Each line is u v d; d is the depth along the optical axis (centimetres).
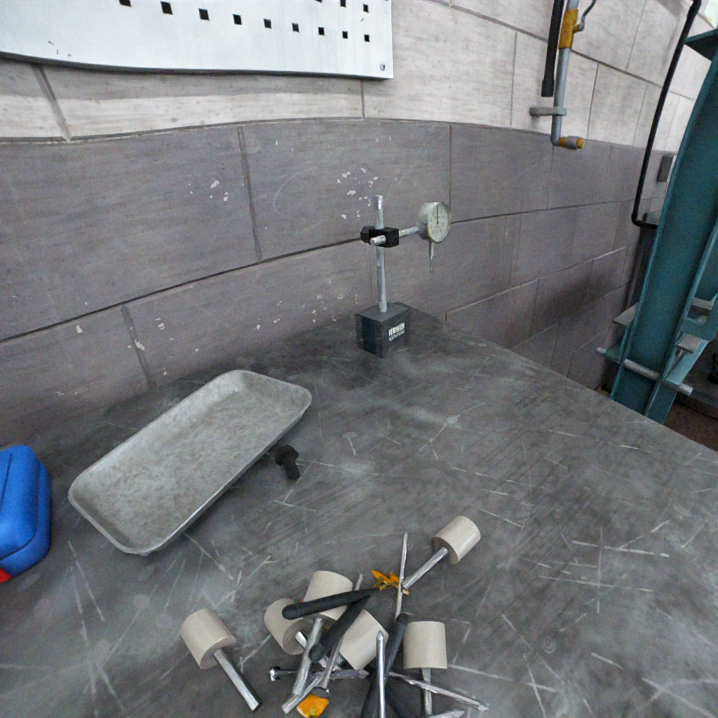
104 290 41.5
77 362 42.5
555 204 94.2
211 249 48.2
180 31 33.3
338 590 20.3
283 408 41.8
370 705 16.4
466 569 25.8
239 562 26.8
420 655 18.6
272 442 35.3
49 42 28.6
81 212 36.5
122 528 27.6
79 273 38.9
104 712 18.2
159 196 41.2
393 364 51.1
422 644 19.1
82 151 34.2
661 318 77.3
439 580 25.2
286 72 42.3
